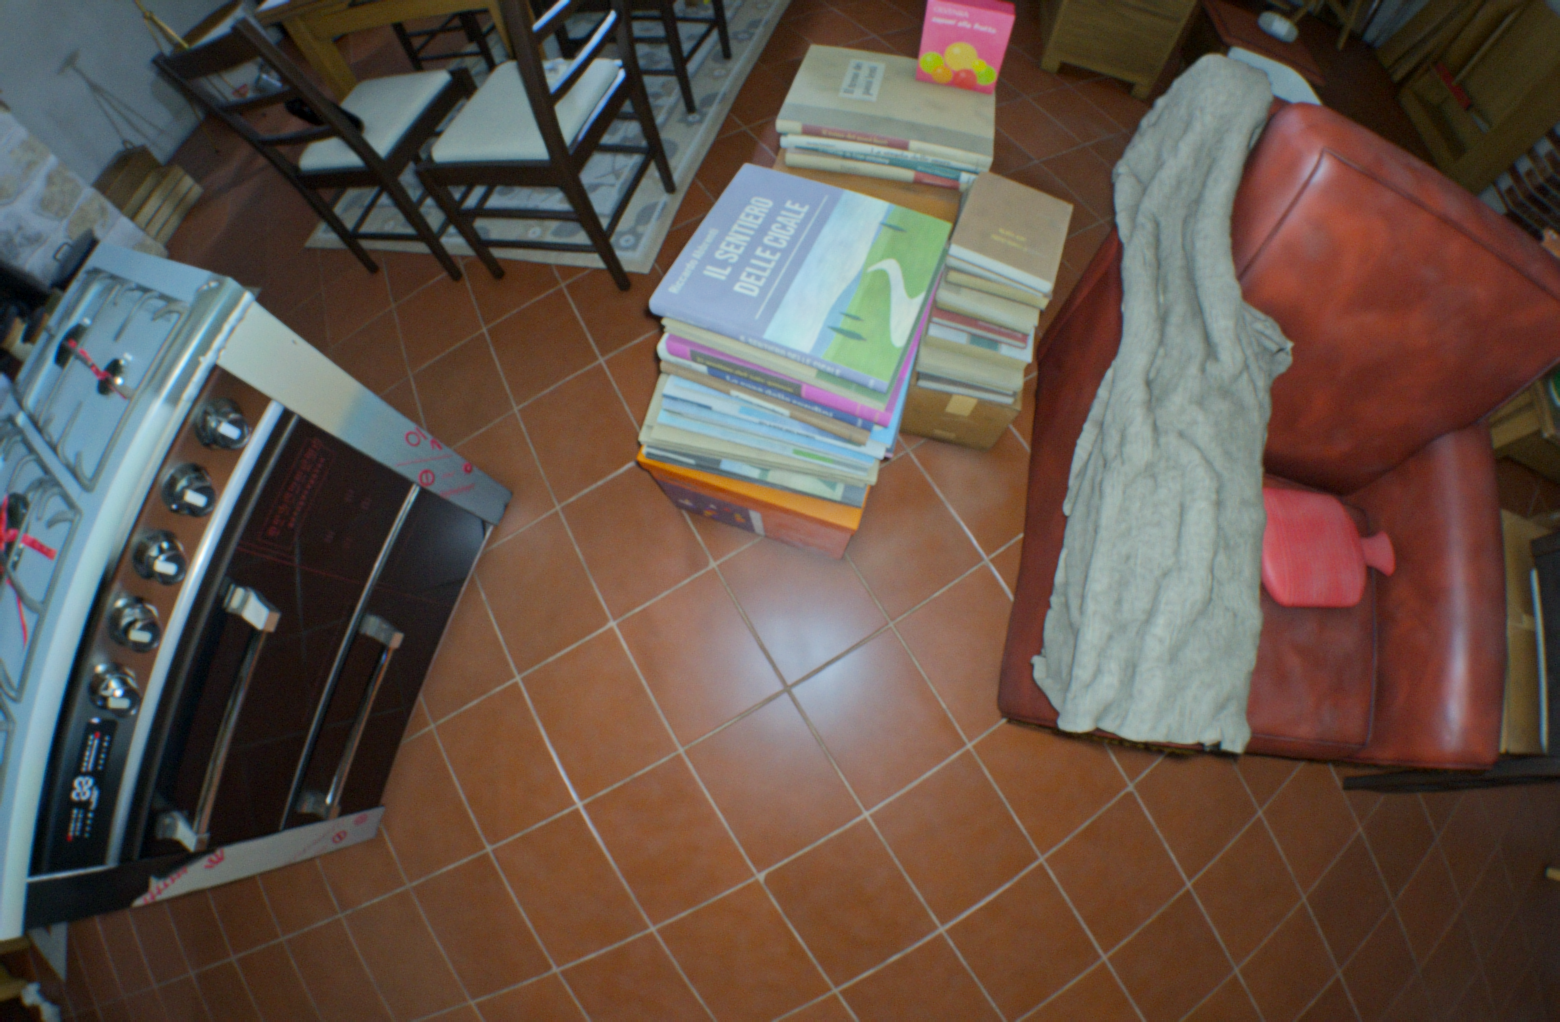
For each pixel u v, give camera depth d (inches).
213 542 20.86
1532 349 16.00
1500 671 17.88
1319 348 22.67
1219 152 20.39
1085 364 34.68
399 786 40.07
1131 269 23.62
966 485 47.68
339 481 28.81
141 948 31.57
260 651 23.17
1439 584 22.11
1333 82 74.93
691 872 38.13
